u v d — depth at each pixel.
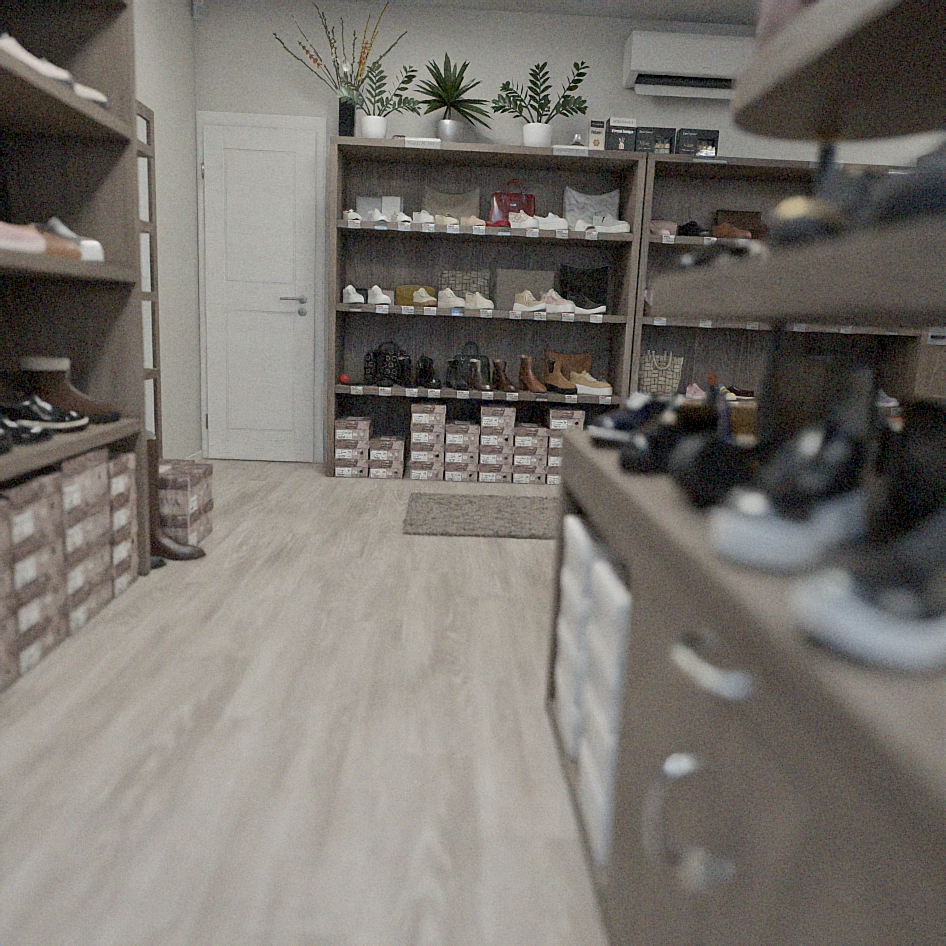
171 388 4.461
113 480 2.501
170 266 4.374
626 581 1.336
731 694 0.740
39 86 1.950
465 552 3.246
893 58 0.994
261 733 1.775
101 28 2.465
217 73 4.671
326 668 2.118
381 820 1.486
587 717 1.470
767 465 1.149
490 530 3.536
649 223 4.456
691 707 0.853
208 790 1.555
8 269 2.049
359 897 1.286
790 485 0.844
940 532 0.630
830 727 0.551
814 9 0.998
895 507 1.085
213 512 3.716
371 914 1.250
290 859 1.368
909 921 0.456
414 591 2.751
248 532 3.402
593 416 5.075
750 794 0.688
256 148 4.725
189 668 2.083
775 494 0.820
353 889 1.303
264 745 1.727
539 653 2.276
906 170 0.665
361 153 4.551
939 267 0.610
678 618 0.910
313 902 1.270
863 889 0.506
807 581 0.611
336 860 1.371
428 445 4.639
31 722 1.780
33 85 1.941
